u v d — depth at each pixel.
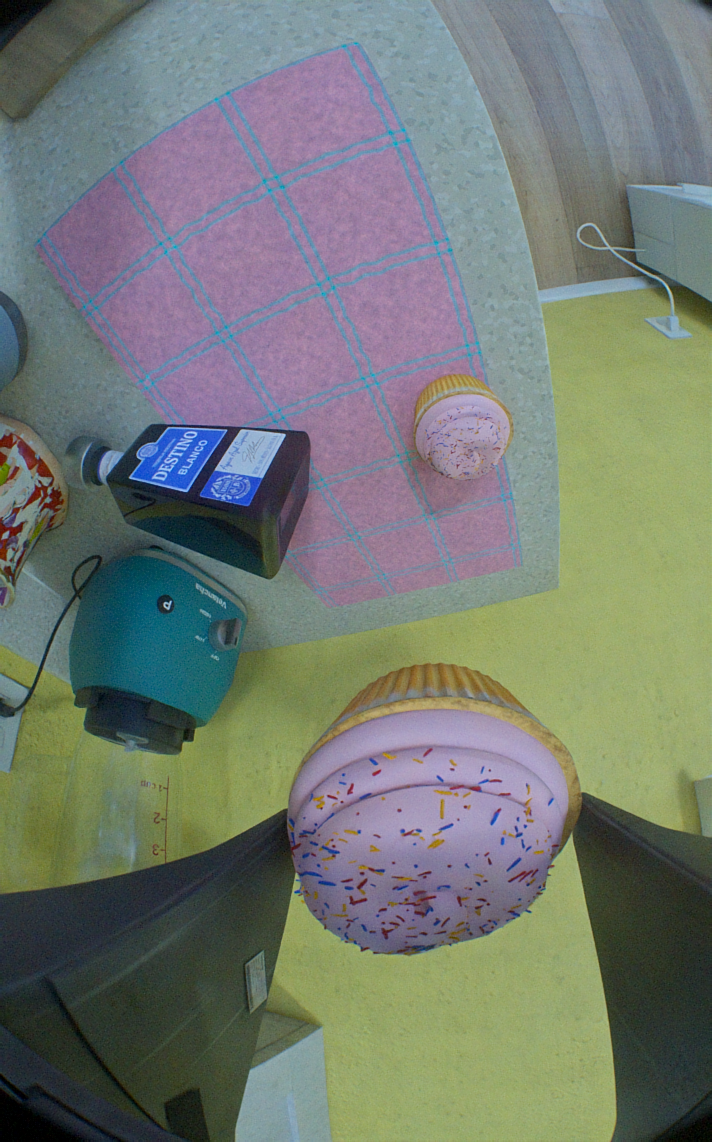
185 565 0.350
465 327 0.203
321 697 0.466
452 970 0.234
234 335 0.202
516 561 0.383
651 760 0.288
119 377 0.215
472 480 0.299
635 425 0.522
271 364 0.219
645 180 0.552
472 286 0.184
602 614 0.394
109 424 0.244
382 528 0.341
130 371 0.210
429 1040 0.182
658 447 0.482
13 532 0.223
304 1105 0.108
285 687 0.493
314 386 0.233
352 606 0.448
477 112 0.101
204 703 0.337
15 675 0.348
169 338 0.197
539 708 0.367
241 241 0.157
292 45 0.067
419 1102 0.118
